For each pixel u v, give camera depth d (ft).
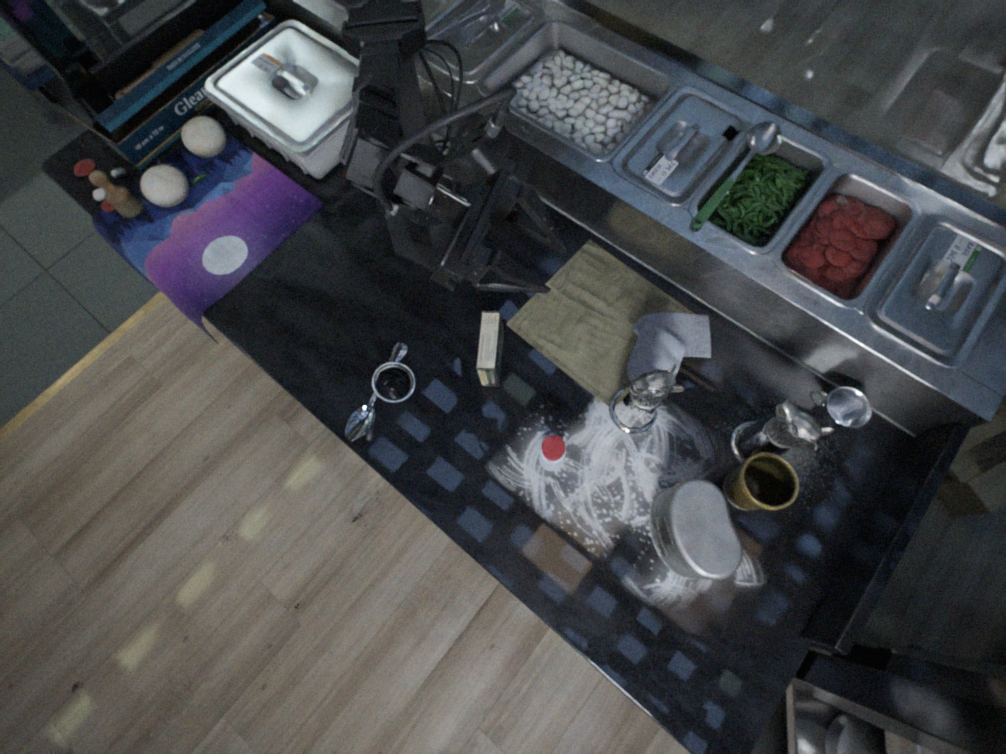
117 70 3.857
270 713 5.022
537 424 3.015
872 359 2.693
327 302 3.357
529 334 3.219
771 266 2.845
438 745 4.878
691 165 3.094
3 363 6.483
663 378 2.503
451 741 4.885
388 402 3.098
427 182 1.606
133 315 6.647
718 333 3.176
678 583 2.684
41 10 3.451
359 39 2.040
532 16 3.602
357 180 1.618
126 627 5.344
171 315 6.635
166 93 3.781
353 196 3.652
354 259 3.466
